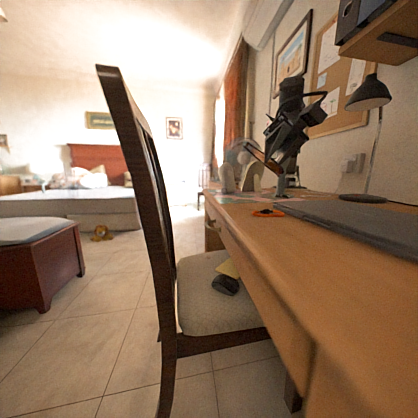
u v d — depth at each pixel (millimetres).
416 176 579
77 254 1309
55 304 1080
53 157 3741
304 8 1084
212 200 643
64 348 814
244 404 625
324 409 135
